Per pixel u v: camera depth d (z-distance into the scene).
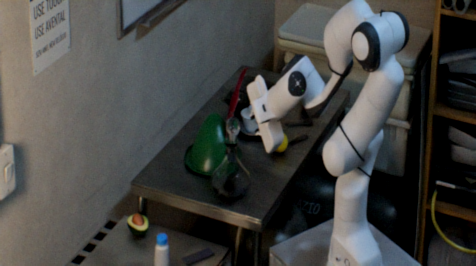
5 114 2.973
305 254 3.291
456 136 4.504
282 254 3.284
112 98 3.587
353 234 3.182
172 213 4.215
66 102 3.292
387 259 3.291
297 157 3.820
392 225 4.734
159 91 3.944
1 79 2.931
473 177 4.481
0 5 2.879
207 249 3.480
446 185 4.516
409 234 4.777
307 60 3.248
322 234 3.396
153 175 3.652
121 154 3.708
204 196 3.549
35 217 3.203
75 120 3.361
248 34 4.787
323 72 4.691
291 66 3.219
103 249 3.457
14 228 3.097
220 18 4.435
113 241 3.501
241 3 4.649
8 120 2.991
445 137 4.822
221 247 3.504
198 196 3.547
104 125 3.556
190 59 4.186
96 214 3.585
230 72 4.631
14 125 3.025
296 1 5.040
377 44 2.902
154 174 3.658
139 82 3.771
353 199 3.153
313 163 4.889
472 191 4.477
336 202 3.193
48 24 3.124
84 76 3.380
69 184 3.378
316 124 4.057
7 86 2.964
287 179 3.678
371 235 3.220
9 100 2.983
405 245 4.782
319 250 3.314
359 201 3.162
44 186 3.230
